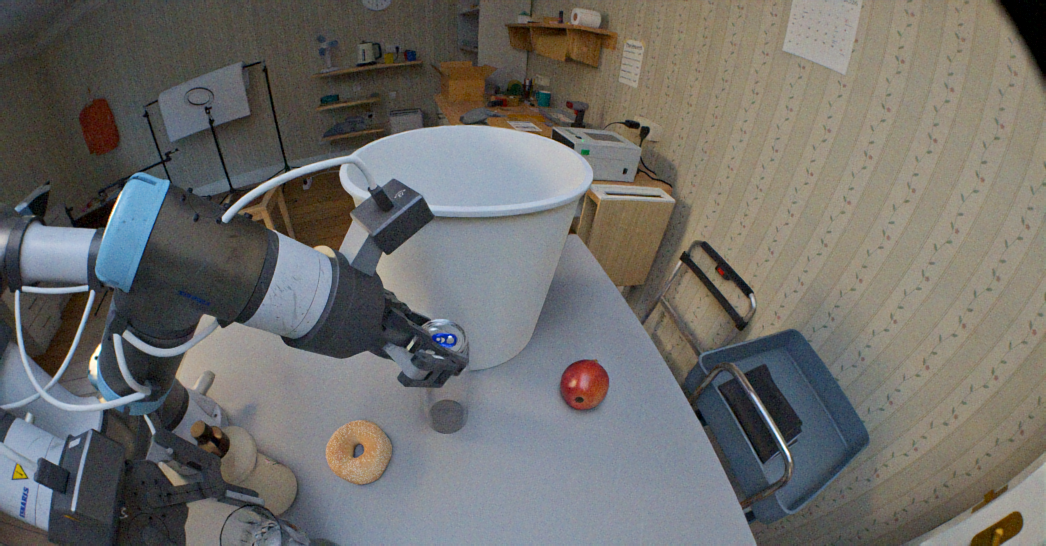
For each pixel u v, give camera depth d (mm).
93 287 183
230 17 1686
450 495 409
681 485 410
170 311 147
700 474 418
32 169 1321
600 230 1067
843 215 503
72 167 1906
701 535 363
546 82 1818
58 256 152
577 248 746
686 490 404
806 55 406
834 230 541
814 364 623
